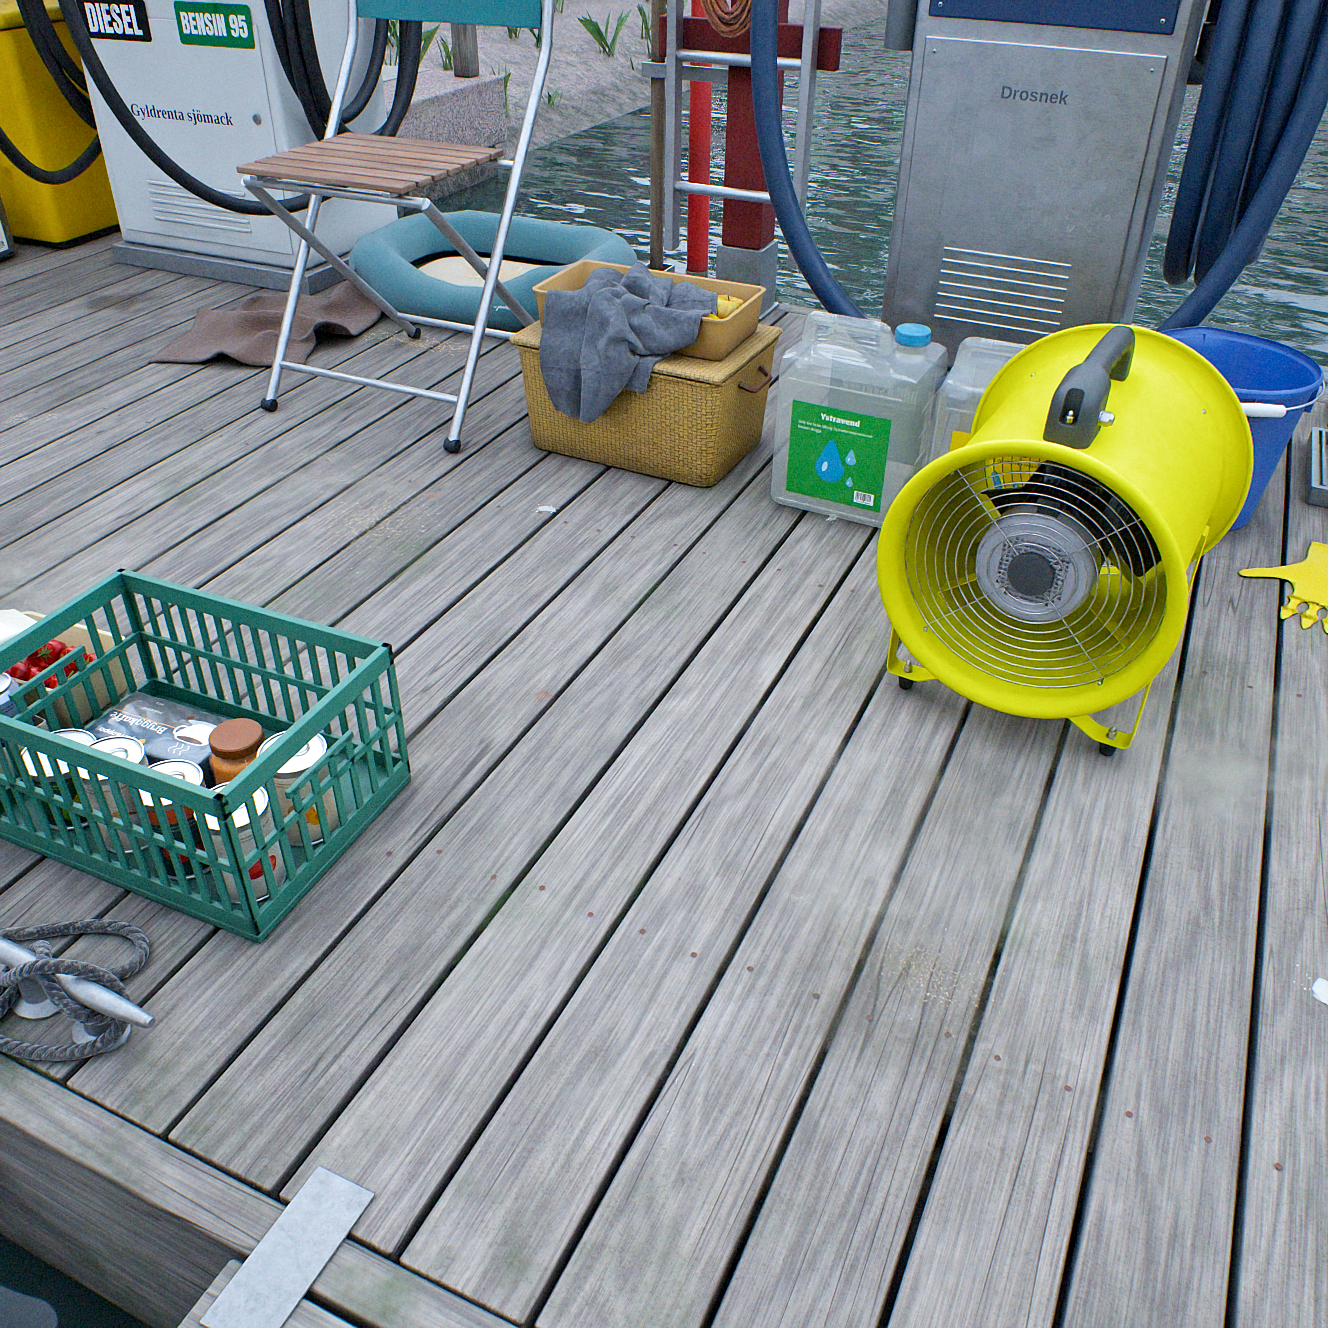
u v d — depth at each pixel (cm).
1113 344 133.9
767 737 148.8
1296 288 444.8
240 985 116.2
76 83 288.2
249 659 161.7
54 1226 118.0
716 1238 95.6
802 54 232.9
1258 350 194.7
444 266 285.7
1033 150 206.0
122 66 276.4
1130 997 115.7
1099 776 143.0
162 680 151.5
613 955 119.9
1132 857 131.6
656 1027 112.7
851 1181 99.8
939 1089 107.2
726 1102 106.0
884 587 142.9
